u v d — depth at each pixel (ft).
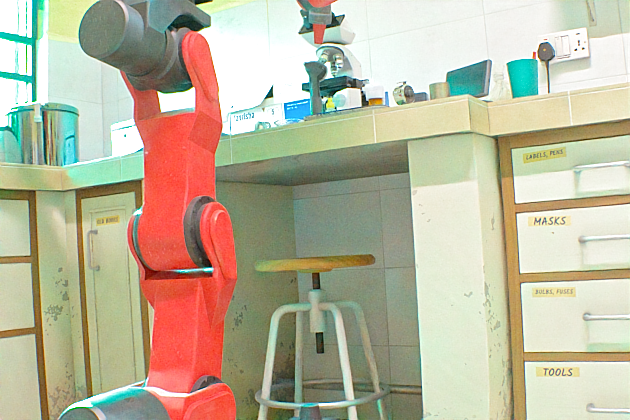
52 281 7.142
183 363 4.472
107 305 6.982
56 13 9.631
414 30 7.550
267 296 7.805
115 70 10.073
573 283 4.950
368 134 5.236
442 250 5.086
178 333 4.547
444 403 5.055
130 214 6.809
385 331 7.704
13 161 8.267
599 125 4.861
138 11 4.193
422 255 5.171
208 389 4.343
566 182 4.988
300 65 8.340
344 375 5.983
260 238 7.783
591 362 4.868
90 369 7.133
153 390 4.203
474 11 7.180
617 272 4.783
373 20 7.820
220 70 8.999
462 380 4.985
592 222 4.883
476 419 4.920
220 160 5.991
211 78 4.689
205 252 4.525
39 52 9.524
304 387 7.590
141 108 4.803
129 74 4.468
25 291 6.858
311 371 8.212
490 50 7.088
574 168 4.852
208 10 9.169
